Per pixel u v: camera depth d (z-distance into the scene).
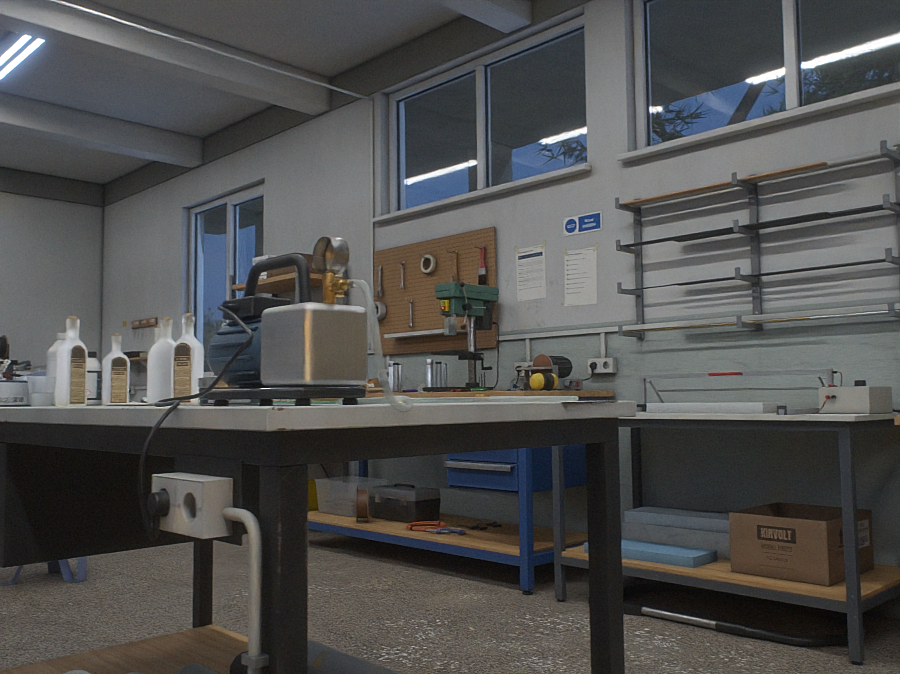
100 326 8.890
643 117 4.258
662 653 2.839
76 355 1.768
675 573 3.179
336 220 5.977
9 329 8.274
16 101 6.373
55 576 4.217
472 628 3.167
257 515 2.209
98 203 8.928
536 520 4.551
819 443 3.488
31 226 8.473
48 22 4.719
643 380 3.759
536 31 4.773
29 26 4.698
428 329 5.203
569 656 2.815
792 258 3.602
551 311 4.537
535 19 4.691
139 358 7.680
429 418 1.201
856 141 3.434
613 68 4.312
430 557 4.593
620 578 1.537
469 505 4.917
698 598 3.604
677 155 4.023
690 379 3.924
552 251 4.549
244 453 1.104
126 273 8.508
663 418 3.203
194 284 7.680
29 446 1.828
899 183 3.297
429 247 5.228
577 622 3.238
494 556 3.835
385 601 3.606
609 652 1.504
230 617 3.372
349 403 1.180
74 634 3.158
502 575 4.107
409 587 3.868
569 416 1.428
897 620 3.232
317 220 6.145
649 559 3.338
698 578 3.106
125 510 1.966
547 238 4.578
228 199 7.198
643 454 4.088
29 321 8.406
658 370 4.048
